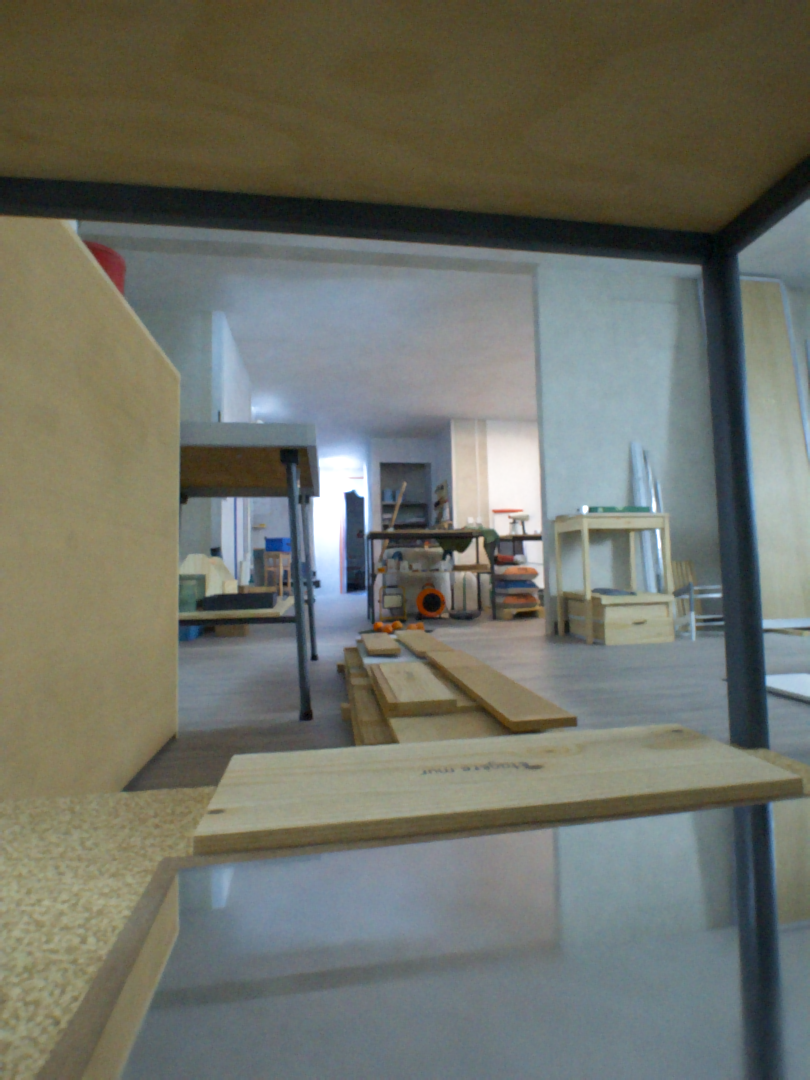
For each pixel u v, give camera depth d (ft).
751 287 12.210
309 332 14.924
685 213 1.912
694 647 9.219
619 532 11.586
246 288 12.524
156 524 4.202
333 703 5.867
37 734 2.428
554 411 11.713
